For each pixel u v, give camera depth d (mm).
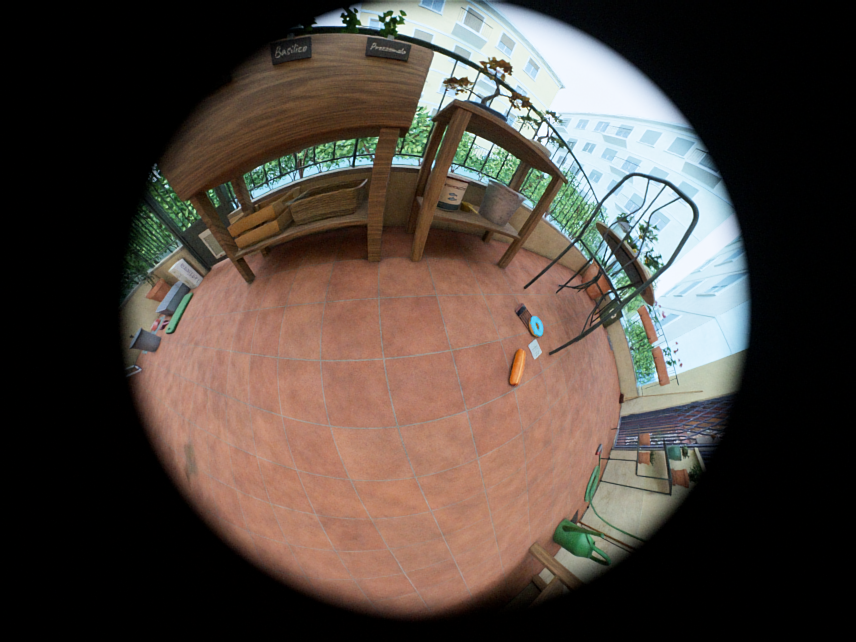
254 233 177
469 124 176
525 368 483
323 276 464
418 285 551
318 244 539
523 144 173
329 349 353
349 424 261
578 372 548
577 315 859
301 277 431
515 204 452
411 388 369
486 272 700
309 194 314
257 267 352
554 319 695
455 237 800
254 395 139
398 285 529
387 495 139
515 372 436
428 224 466
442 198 447
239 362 148
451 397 379
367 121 90
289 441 132
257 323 263
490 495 162
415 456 255
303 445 152
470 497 162
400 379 374
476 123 157
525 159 308
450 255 693
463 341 482
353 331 405
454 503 143
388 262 574
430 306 518
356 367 356
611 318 985
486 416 362
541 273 609
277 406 178
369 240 461
